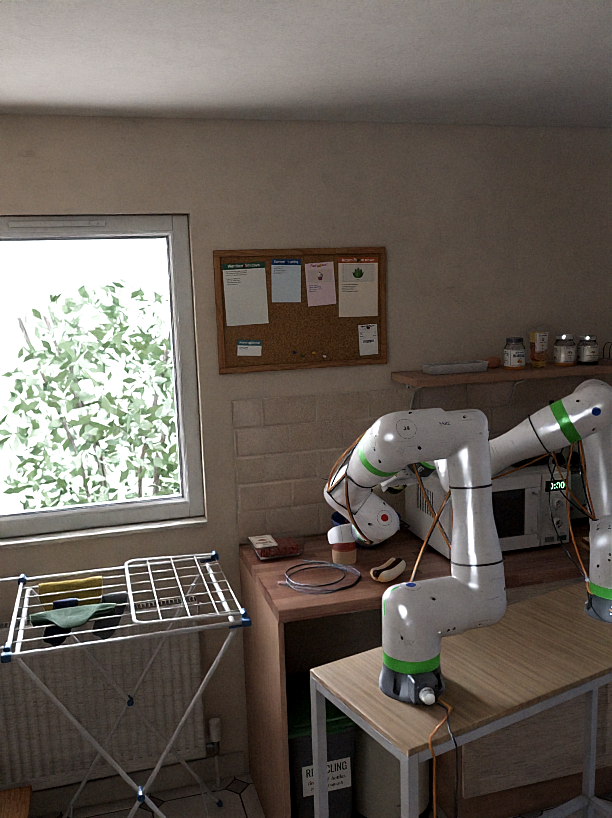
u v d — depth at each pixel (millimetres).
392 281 2770
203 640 2788
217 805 2716
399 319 2800
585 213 2939
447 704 1707
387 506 2139
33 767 2603
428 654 1743
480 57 1908
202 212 2551
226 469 2711
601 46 1848
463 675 1857
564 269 2952
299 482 2785
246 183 2575
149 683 2669
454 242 2811
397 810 2561
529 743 2543
